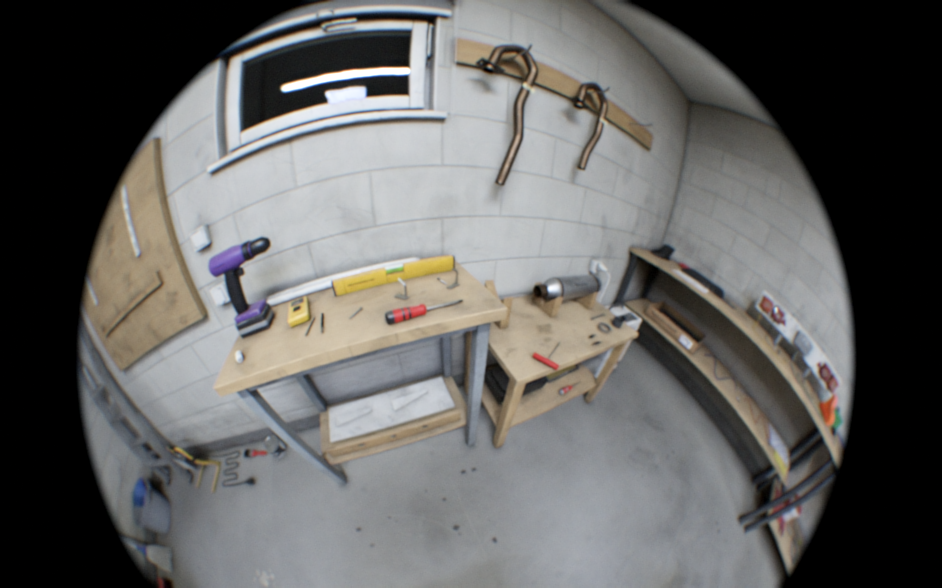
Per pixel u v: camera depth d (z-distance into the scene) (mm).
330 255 665
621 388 1468
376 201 613
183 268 341
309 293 627
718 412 1127
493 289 928
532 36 241
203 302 475
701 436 1093
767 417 636
